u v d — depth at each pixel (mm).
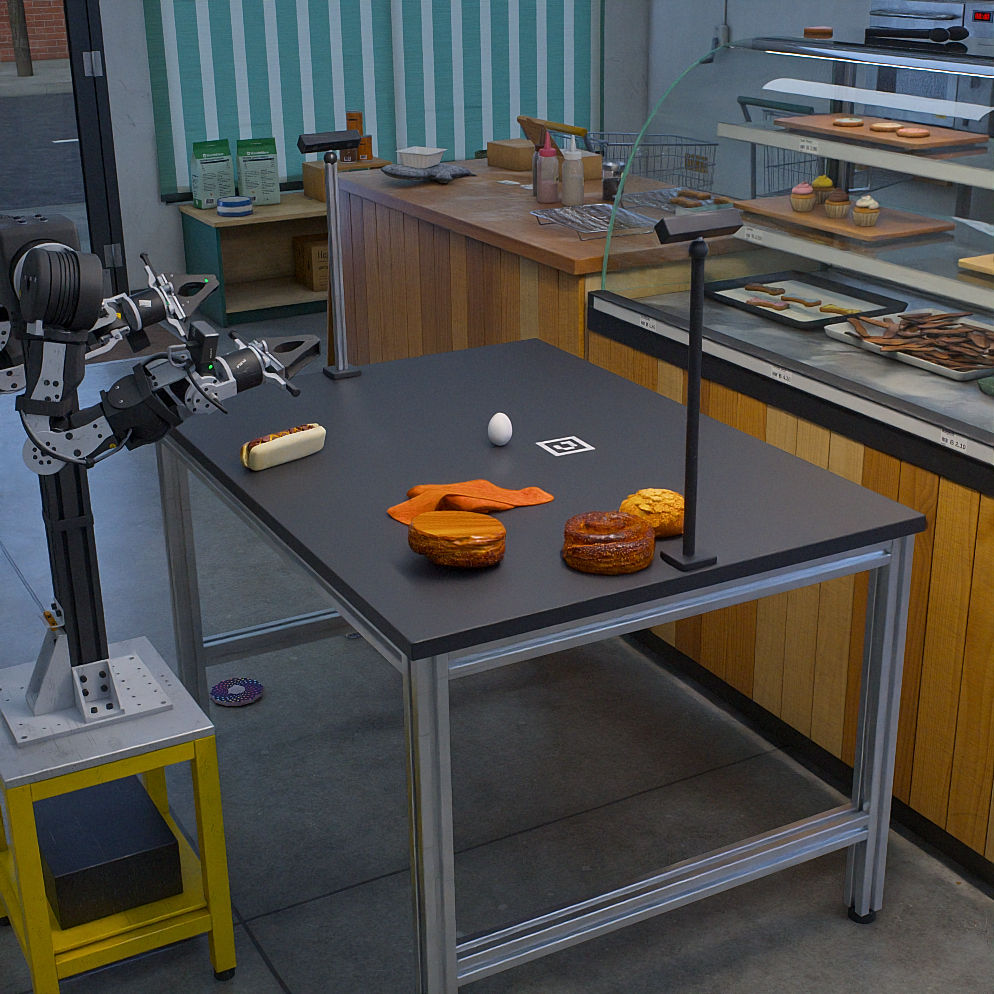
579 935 2317
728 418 3087
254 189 6593
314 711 3368
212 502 4566
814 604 2952
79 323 2060
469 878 2781
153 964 2568
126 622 3804
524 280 3724
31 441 2054
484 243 3871
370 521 2388
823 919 2654
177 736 2338
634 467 2599
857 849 2611
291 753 3202
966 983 2492
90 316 2055
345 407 2935
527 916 2311
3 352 2409
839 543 2307
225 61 6568
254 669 3559
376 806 3009
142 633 3745
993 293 2684
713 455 2649
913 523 2370
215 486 2708
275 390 3046
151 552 4217
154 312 2499
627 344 3362
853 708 2906
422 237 4183
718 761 3147
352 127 6725
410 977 2527
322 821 2962
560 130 5247
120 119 6456
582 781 3083
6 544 4286
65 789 2276
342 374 3112
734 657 3227
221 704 3399
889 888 2734
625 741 3228
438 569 2212
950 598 2617
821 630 2948
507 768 3134
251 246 6891
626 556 2172
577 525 2245
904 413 2620
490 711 3357
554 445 2710
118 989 2510
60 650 2366
